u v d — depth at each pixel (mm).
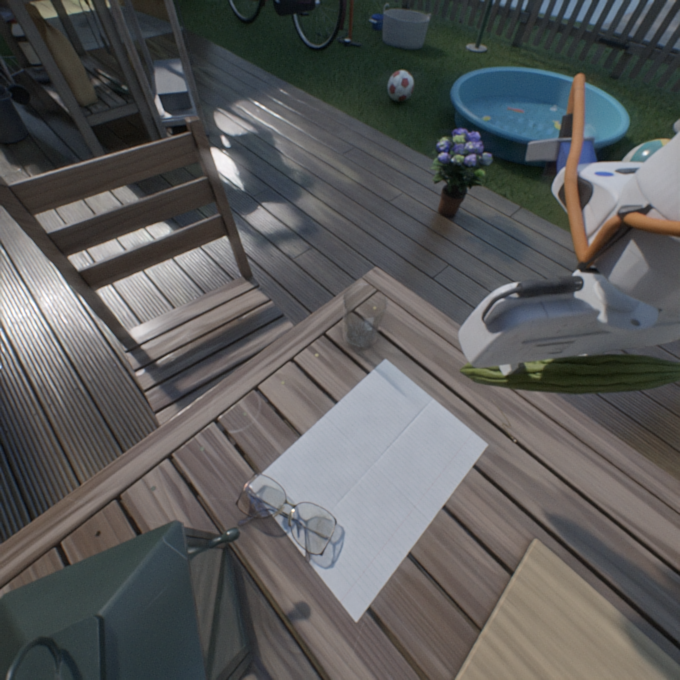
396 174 2223
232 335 955
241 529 446
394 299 675
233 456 497
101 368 1373
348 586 417
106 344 1434
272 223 1906
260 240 1824
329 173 2203
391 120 2641
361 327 634
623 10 2963
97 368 1370
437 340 624
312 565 427
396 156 2345
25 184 642
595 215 220
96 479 474
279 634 390
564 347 276
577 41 3282
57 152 2227
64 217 1873
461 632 396
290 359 595
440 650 387
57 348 1415
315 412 539
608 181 218
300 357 594
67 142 2298
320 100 2784
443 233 1909
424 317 653
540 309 233
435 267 1757
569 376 308
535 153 292
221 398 547
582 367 302
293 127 2519
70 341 1436
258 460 495
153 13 3731
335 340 616
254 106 2684
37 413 1260
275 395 553
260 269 1706
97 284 823
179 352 919
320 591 413
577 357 311
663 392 1400
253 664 375
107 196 1989
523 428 536
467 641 392
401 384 571
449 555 438
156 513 453
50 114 2505
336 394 557
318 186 2118
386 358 599
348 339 618
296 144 2397
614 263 205
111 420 1257
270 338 954
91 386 1328
